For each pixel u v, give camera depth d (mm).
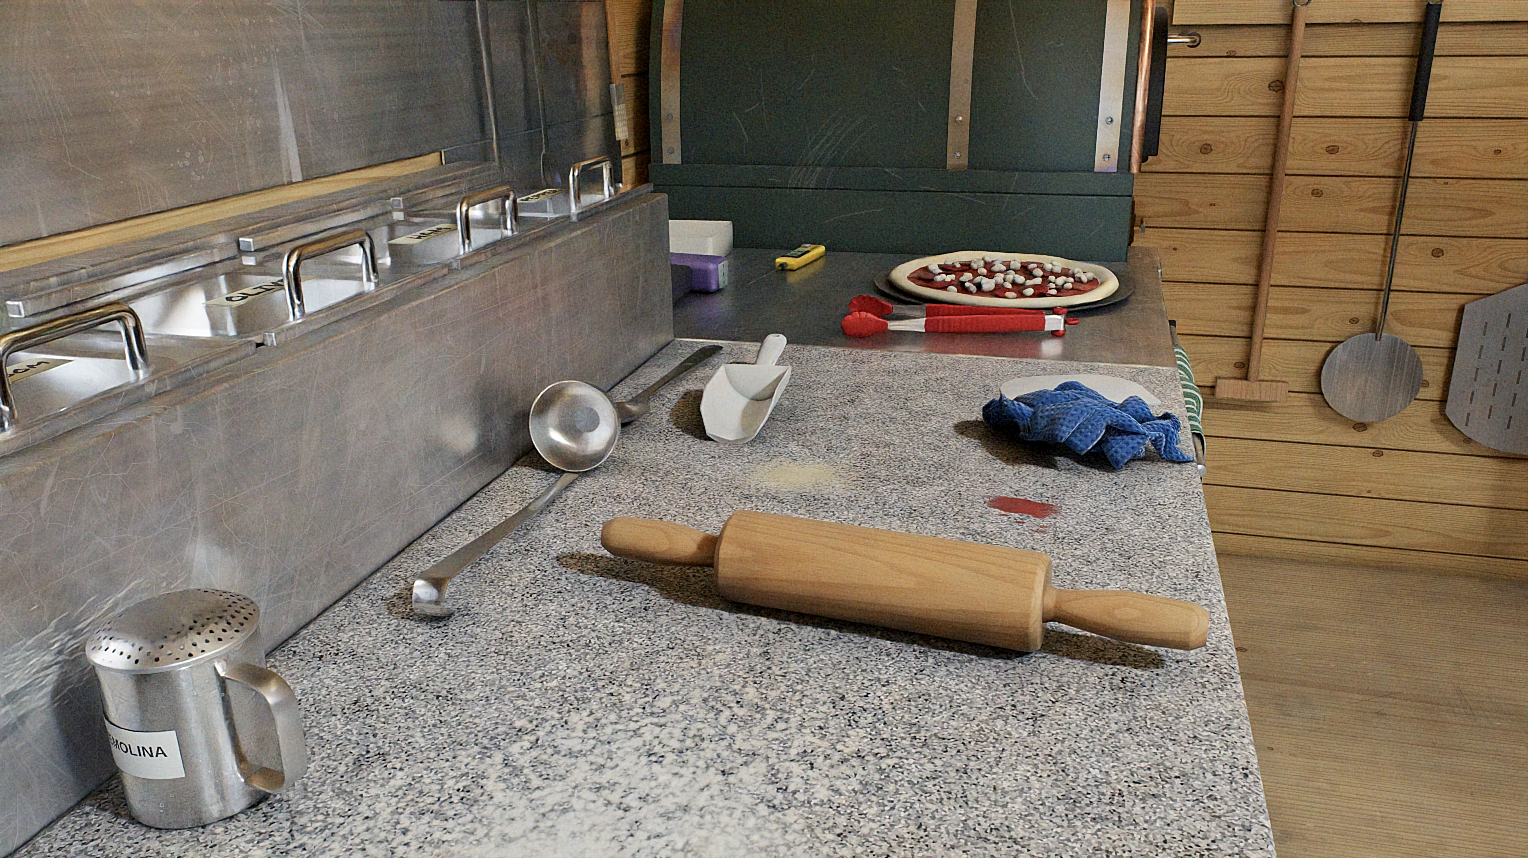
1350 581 2643
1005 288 1433
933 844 503
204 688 503
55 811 527
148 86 883
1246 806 524
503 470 921
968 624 637
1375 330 2535
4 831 502
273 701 500
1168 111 2498
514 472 919
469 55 1329
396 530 780
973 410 1044
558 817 524
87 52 827
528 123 1479
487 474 896
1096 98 1614
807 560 666
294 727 510
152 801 514
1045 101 1633
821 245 1703
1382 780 1967
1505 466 2558
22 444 501
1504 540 2610
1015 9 1629
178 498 586
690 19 1749
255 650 526
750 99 1740
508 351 914
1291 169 2473
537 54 1430
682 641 669
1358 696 2206
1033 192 1659
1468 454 2570
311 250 711
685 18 1751
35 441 507
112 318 570
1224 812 520
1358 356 2514
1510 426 2480
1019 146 1658
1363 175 2441
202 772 512
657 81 1771
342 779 552
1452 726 2110
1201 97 2472
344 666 648
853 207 1734
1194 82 2466
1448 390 2537
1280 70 2416
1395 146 2407
